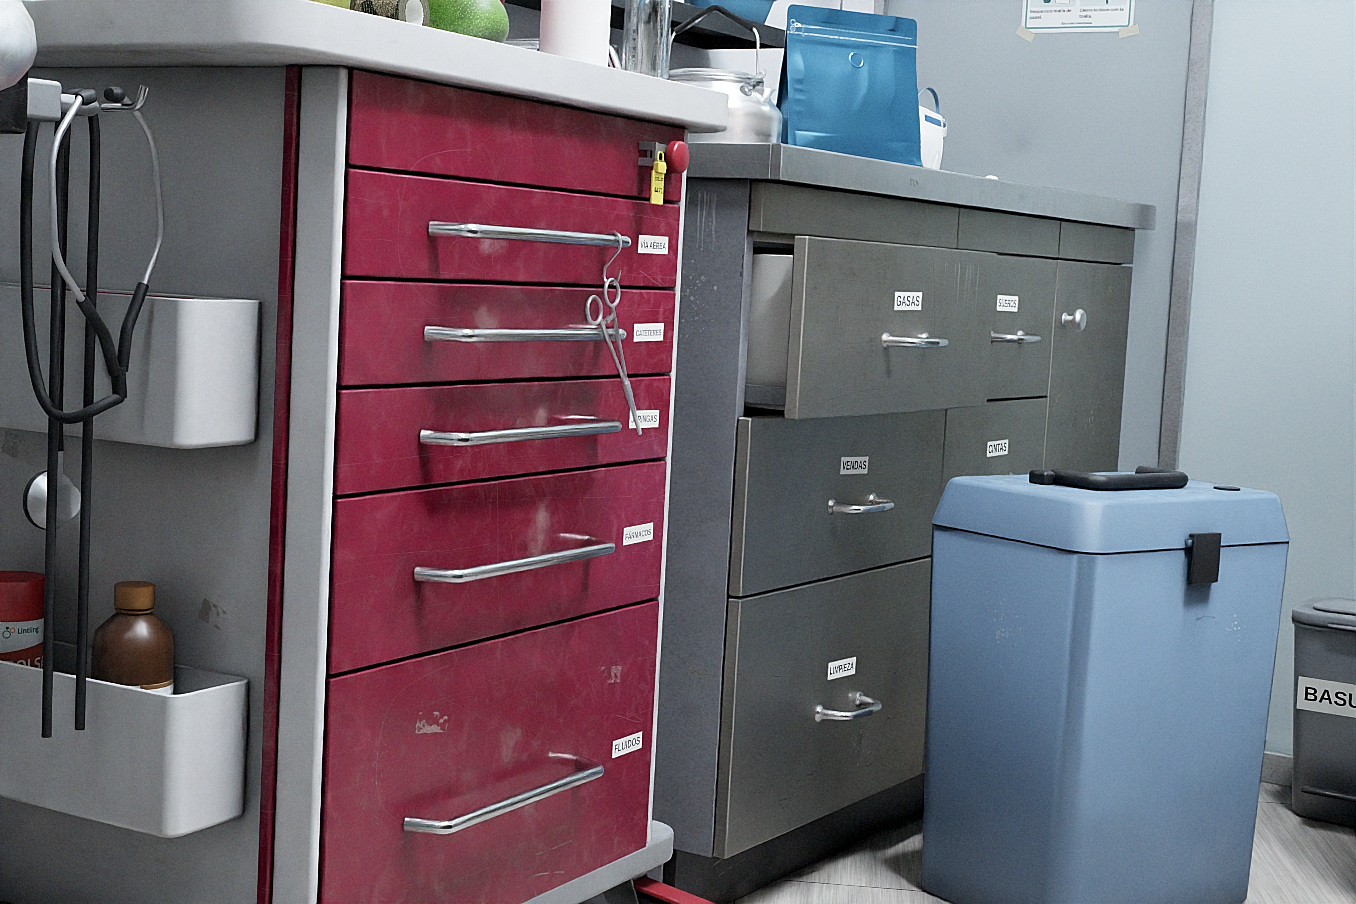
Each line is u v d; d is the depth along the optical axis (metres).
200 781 1.624
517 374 1.833
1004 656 2.415
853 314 2.316
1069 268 3.040
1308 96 3.151
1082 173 3.358
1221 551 2.447
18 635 1.721
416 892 1.767
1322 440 3.165
